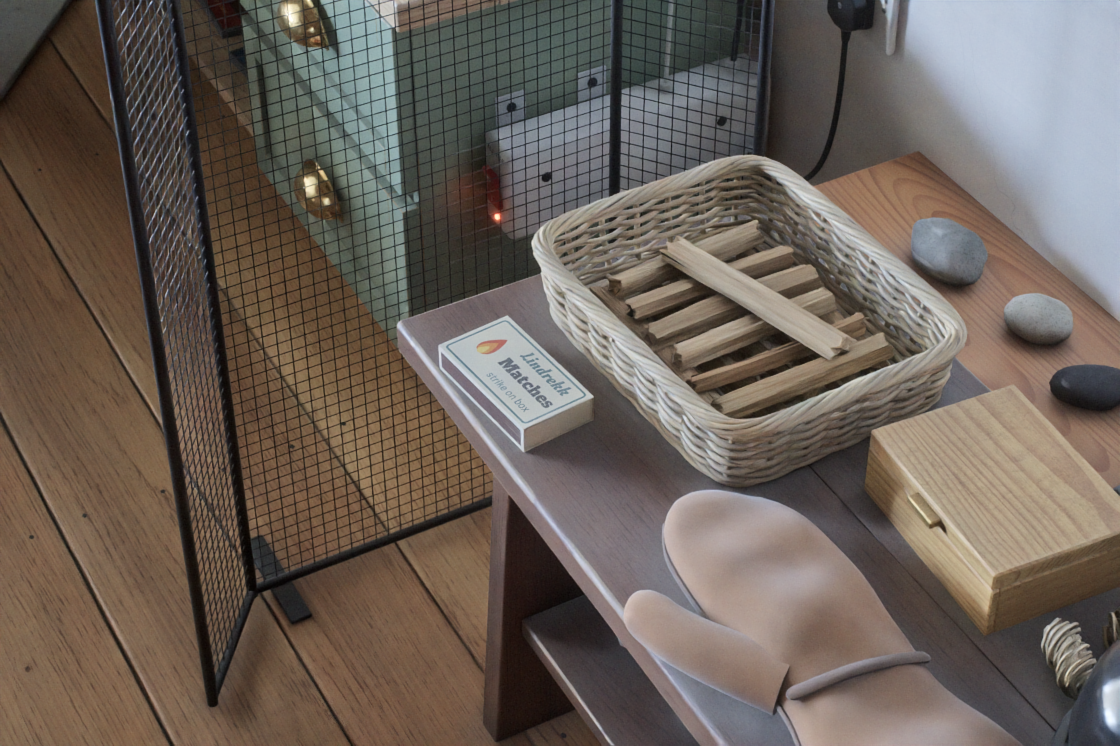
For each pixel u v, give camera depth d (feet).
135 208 5.445
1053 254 6.295
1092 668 4.944
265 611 6.954
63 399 7.751
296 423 7.644
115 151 8.933
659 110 7.057
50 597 7.009
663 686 4.986
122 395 7.764
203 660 6.493
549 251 5.778
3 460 7.507
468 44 6.140
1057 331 5.965
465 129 6.942
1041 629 5.037
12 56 9.417
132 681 6.732
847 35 6.763
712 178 6.077
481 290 7.376
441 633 6.877
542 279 5.867
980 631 5.034
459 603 6.974
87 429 7.627
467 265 7.280
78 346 7.975
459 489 7.170
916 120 6.721
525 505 5.442
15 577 7.078
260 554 6.895
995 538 4.984
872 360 5.623
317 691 6.698
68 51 9.521
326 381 7.814
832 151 7.232
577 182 6.643
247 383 7.810
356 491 6.941
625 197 5.951
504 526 6.009
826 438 5.431
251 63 8.015
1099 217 6.047
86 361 7.910
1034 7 6.017
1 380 7.833
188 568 6.248
